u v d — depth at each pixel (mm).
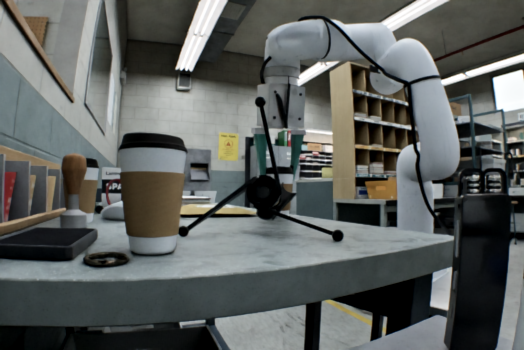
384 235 368
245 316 1933
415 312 309
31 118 864
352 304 538
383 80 574
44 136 1019
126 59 4572
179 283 192
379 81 590
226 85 5236
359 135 2228
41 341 859
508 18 3286
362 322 1768
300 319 1874
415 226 560
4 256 190
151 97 4727
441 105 468
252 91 5423
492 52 4390
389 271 265
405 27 4087
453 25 3799
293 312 1999
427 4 2602
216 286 202
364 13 3845
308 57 549
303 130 659
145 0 3533
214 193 4564
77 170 372
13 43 647
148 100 4707
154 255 253
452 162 470
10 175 379
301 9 3868
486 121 4901
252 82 5430
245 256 261
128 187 246
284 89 600
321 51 539
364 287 252
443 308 394
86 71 1713
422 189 529
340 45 539
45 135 1030
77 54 1443
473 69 4030
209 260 243
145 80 4692
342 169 2172
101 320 171
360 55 600
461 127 2294
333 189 2271
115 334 624
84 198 449
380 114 2206
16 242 205
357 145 2070
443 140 466
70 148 1465
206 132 5070
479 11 3305
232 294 206
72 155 371
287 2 3709
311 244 320
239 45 5030
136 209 245
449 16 3586
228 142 5213
